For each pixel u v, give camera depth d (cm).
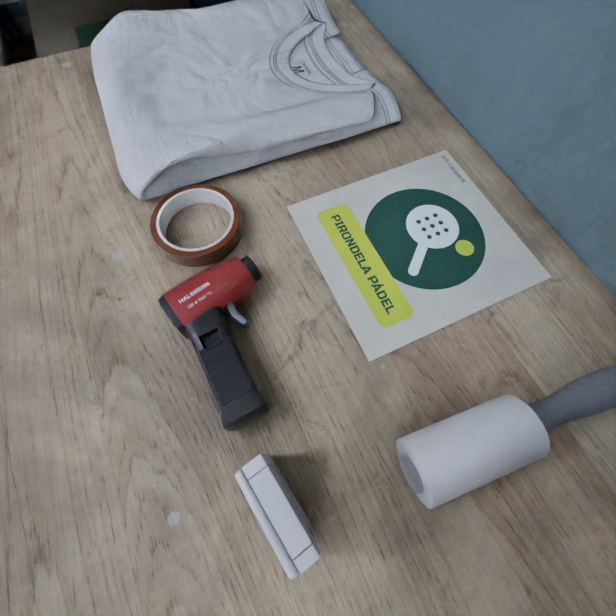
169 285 35.8
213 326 30.3
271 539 21.1
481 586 26.0
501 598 25.7
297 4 50.9
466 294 35.7
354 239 38.3
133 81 43.2
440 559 26.6
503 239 38.5
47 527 27.1
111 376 31.9
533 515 27.9
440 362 32.9
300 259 37.3
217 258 36.5
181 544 26.8
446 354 33.2
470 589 25.9
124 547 26.7
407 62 51.6
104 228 38.6
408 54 50.8
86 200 40.1
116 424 30.3
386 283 36.1
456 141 44.7
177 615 25.0
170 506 27.8
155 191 39.3
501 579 26.2
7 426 30.1
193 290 31.2
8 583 25.7
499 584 26.0
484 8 37.6
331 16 55.5
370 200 40.5
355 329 34.0
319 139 43.0
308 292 35.7
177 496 28.1
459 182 41.8
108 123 41.6
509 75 37.9
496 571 26.4
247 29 49.5
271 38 50.1
